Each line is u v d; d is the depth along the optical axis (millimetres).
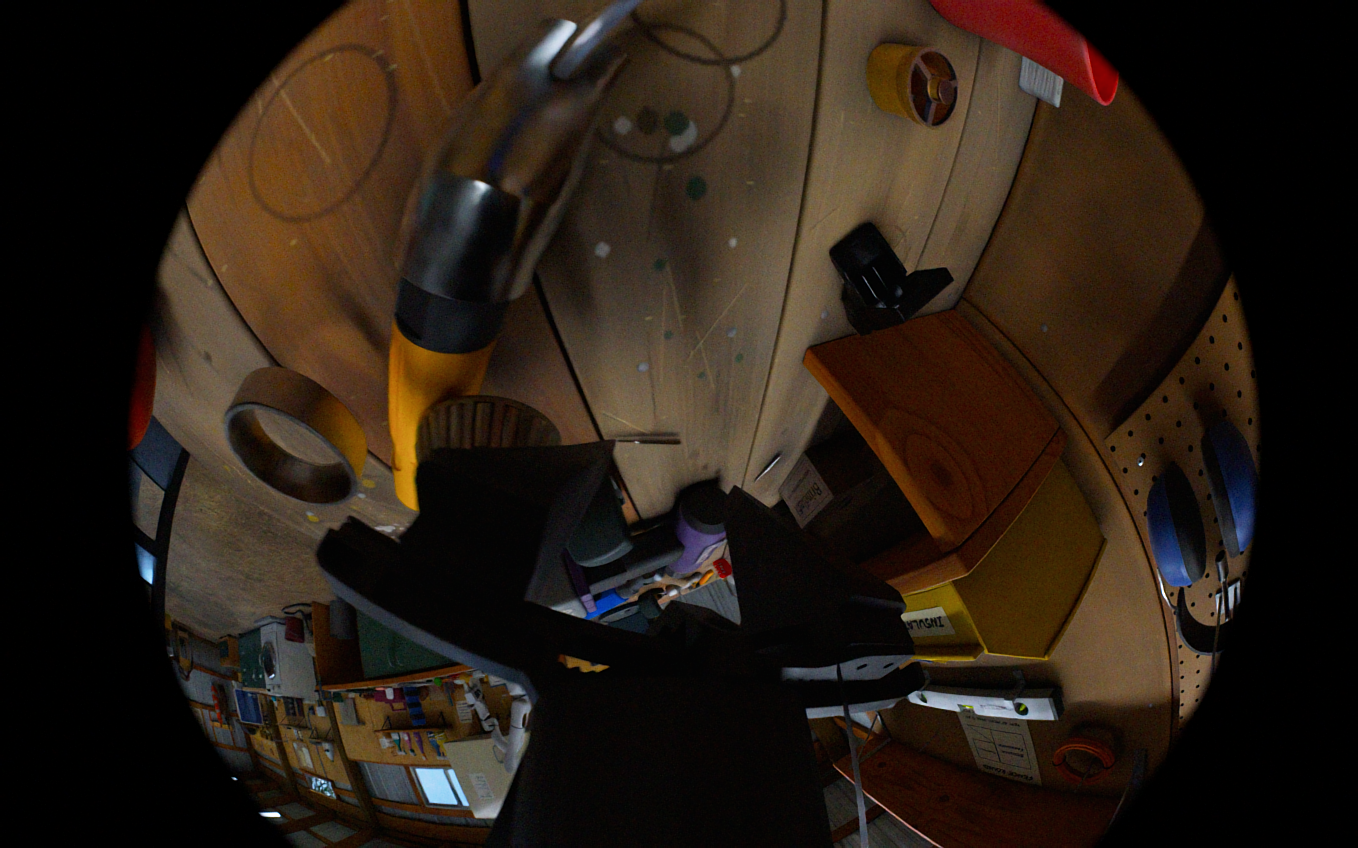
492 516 54
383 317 94
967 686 388
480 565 54
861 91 85
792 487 480
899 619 79
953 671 428
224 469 60
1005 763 250
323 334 79
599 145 87
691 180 112
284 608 1263
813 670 64
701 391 237
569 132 54
